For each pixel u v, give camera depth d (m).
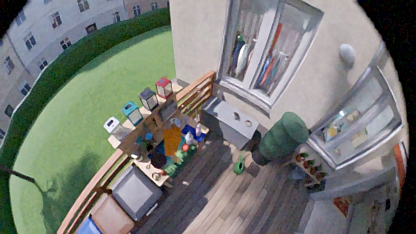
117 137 0.883
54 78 3.328
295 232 1.465
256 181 2.038
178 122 1.505
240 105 2.116
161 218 1.773
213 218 1.779
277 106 1.579
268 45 1.075
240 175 2.101
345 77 0.486
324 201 1.652
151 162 1.284
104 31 4.129
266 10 0.690
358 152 0.717
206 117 2.232
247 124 1.964
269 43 1.044
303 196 1.810
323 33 0.390
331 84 0.707
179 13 1.240
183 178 2.090
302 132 1.203
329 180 1.413
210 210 1.843
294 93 1.222
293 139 1.190
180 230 1.688
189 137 1.291
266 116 1.874
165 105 1.355
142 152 1.383
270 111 1.742
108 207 1.054
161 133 1.494
